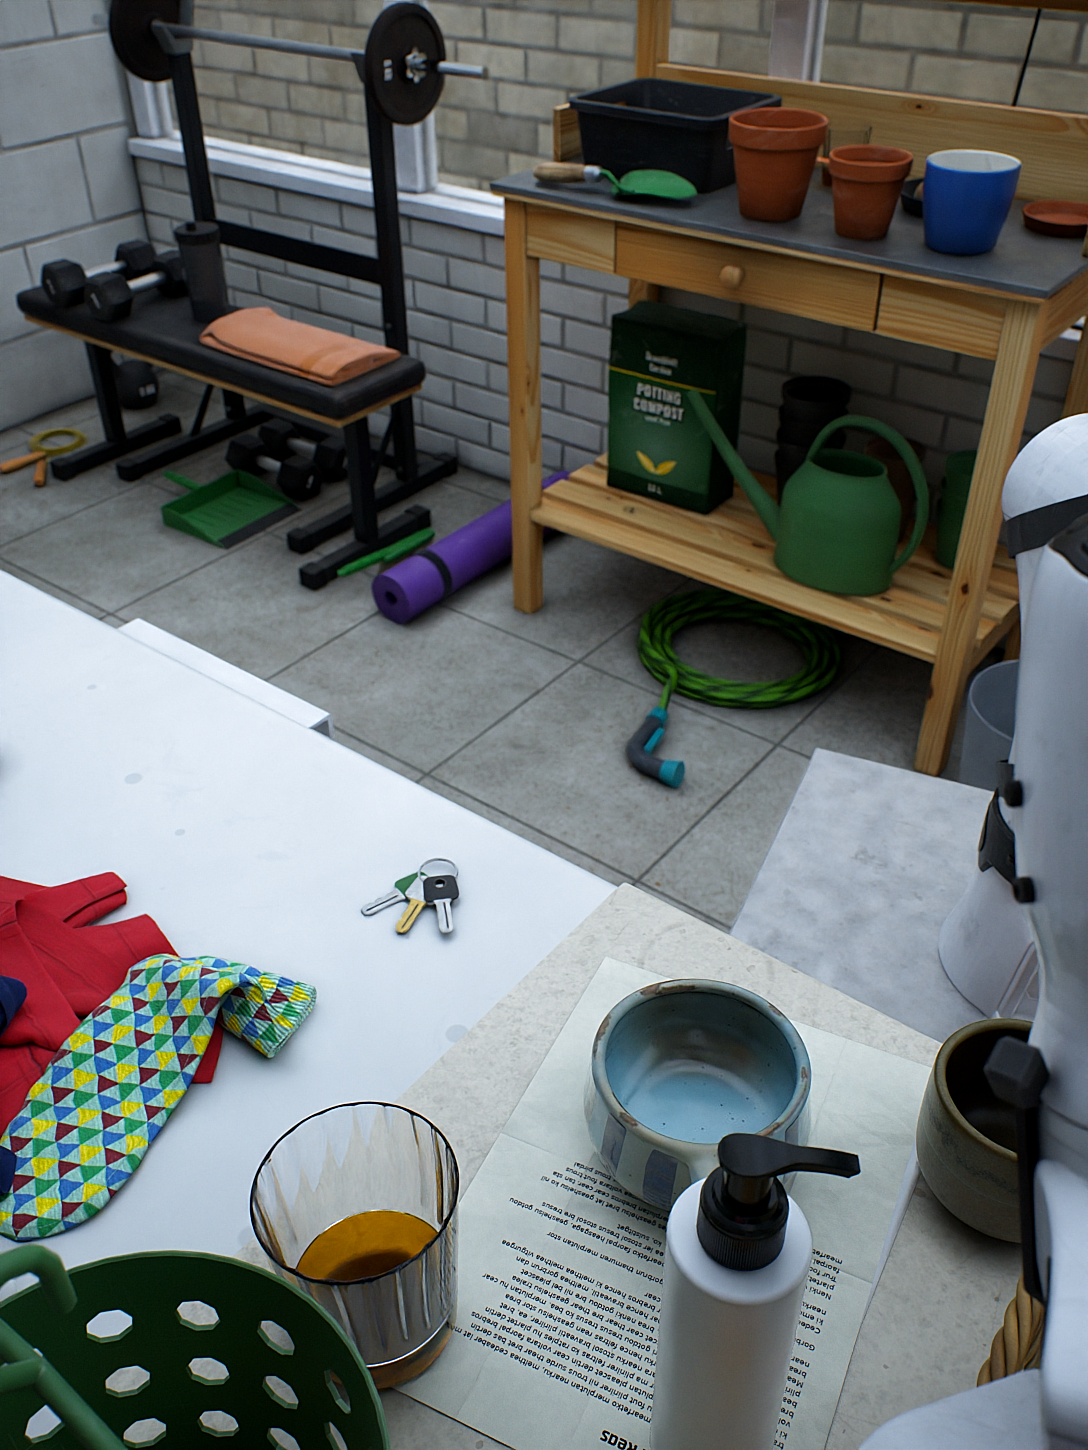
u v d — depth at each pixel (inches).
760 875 40.45
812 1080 25.23
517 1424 20.06
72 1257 25.00
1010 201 72.10
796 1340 21.07
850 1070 25.41
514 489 101.52
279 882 33.36
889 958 37.59
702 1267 16.07
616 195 83.89
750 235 77.74
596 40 165.49
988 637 87.62
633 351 97.42
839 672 100.07
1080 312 77.91
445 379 126.10
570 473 118.96
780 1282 15.90
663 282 84.19
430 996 30.20
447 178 190.95
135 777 36.91
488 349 120.58
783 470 97.86
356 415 103.53
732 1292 15.80
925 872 40.48
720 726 94.64
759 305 80.67
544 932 31.82
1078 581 10.45
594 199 84.06
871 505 87.38
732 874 82.02
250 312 112.00
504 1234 22.66
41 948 30.60
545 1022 26.50
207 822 35.30
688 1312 16.36
